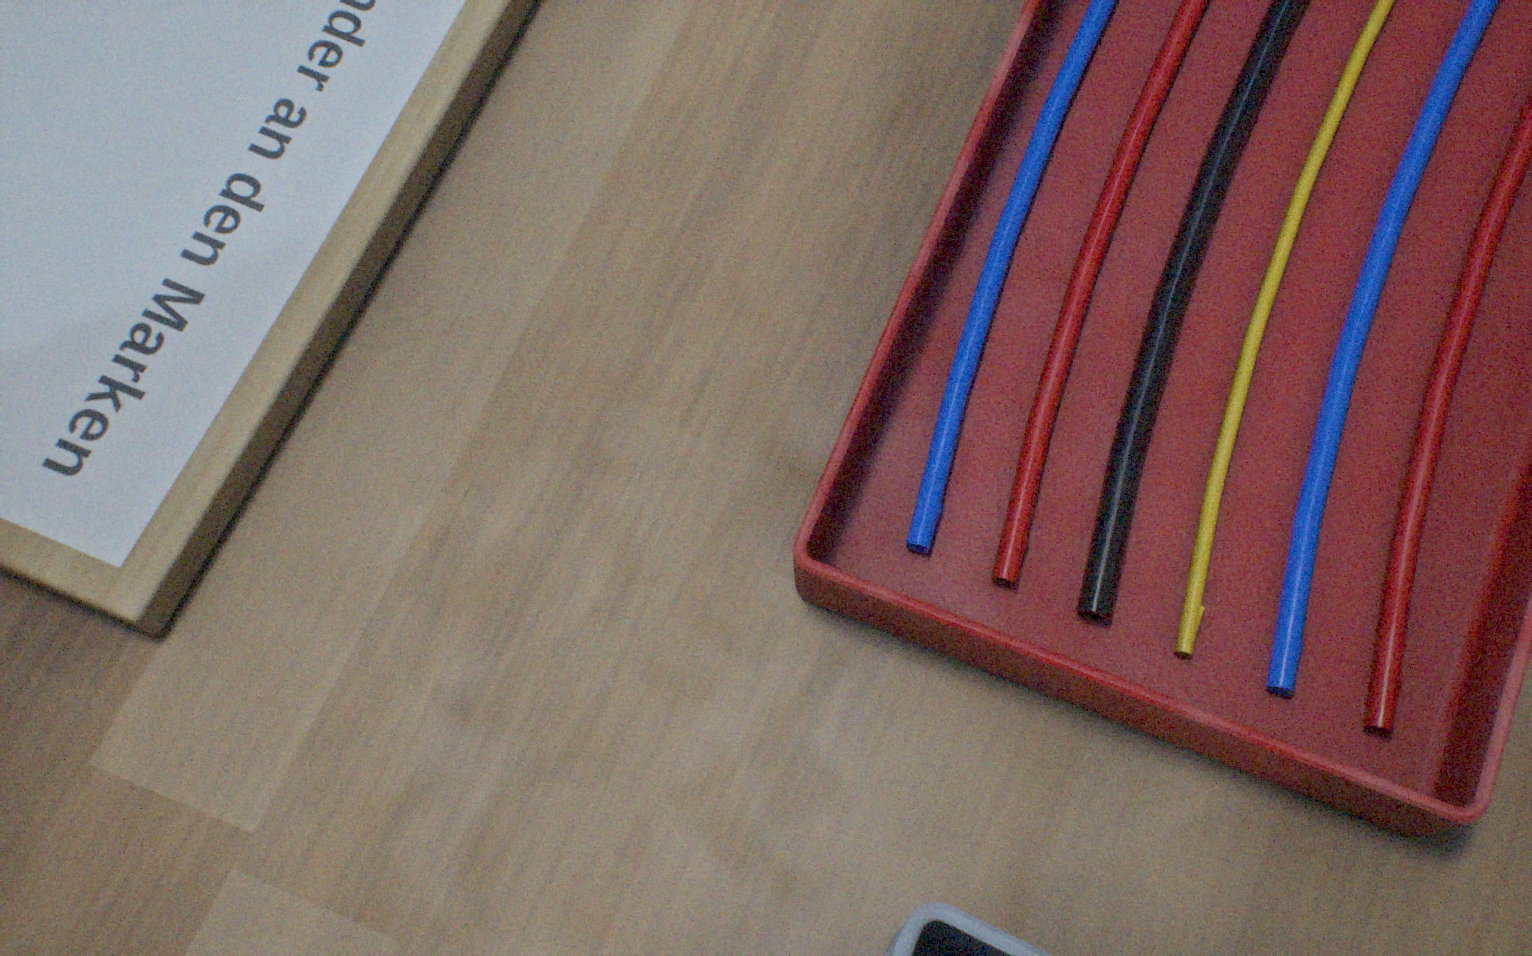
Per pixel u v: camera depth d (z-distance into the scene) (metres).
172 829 0.364
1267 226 0.401
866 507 0.381
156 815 0.366
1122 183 0.399
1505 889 0.351
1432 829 0.340
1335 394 0.379
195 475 0.376
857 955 0.350
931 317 0.397
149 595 0.368
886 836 0.358
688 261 0.407
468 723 0.370
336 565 0.384
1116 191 0.399
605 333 0.401
